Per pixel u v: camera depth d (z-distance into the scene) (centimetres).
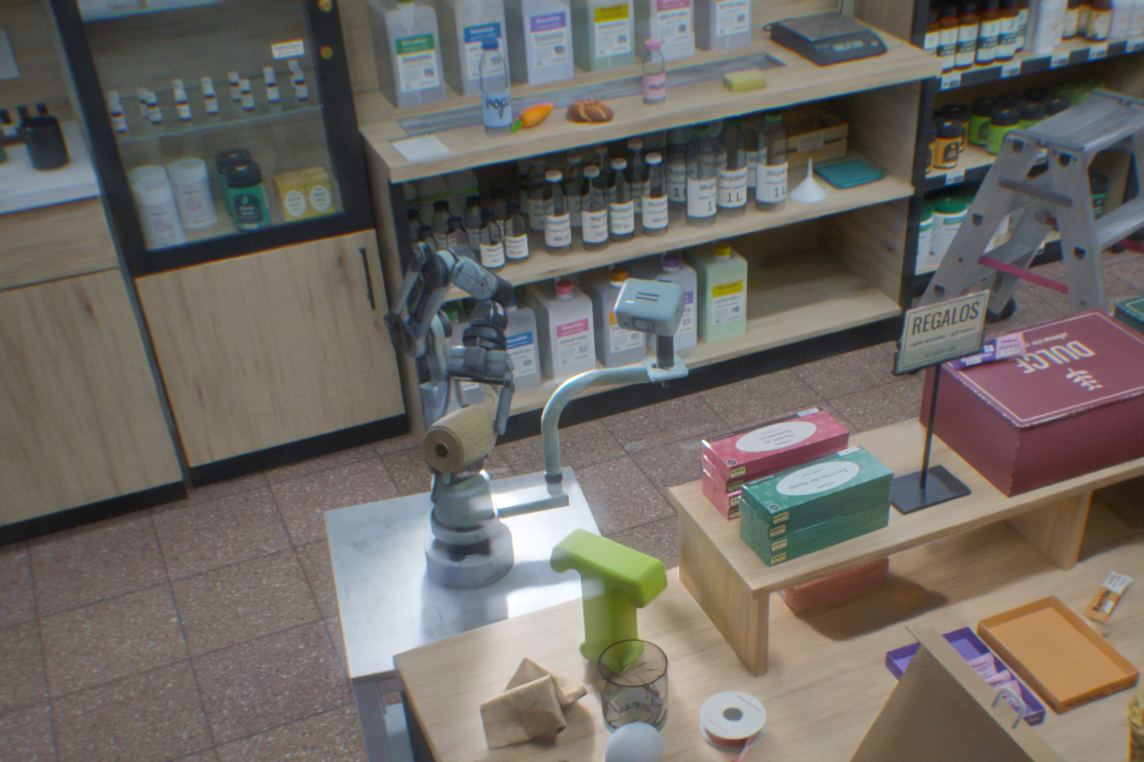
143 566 333.7
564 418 375.5
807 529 168.8
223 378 339.2
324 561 332.6
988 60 390.4
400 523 226.6
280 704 292.4
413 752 234.9
